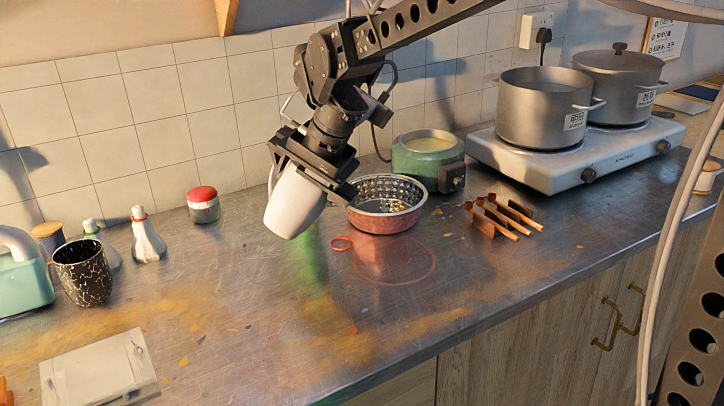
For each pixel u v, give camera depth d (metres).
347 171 0.733
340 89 0.675
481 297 0.842
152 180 1.078
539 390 1.046
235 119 1.117
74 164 0.989
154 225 1.070
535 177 1.099
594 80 1.209
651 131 1.230
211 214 1.064
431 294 0.852
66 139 0.964
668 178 1.172
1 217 0.962
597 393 1.209
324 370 0.720
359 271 0.912
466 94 1.428
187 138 1.080
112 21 0.932
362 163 1.294
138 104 1.004
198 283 0.898
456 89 1.402
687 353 0.320
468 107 1.452
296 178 0.753
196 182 1.130
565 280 0.880
